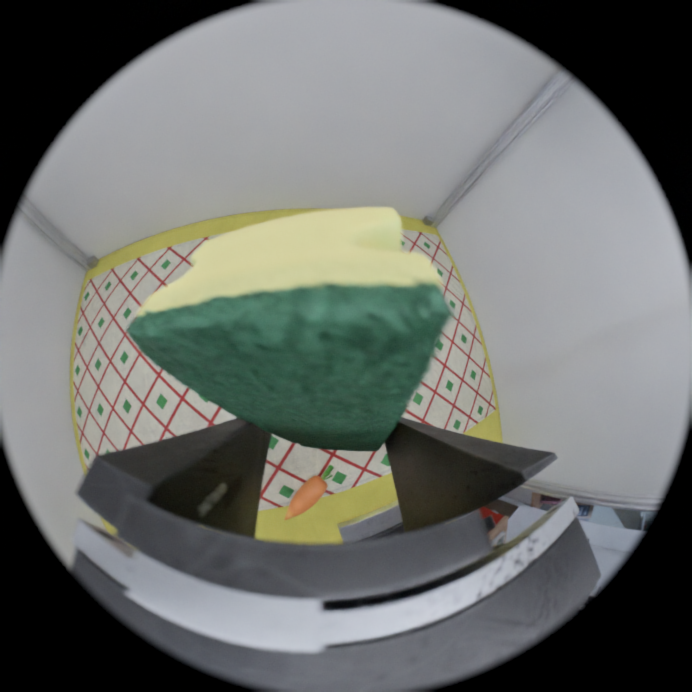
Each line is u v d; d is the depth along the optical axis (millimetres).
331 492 313
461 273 548
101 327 237
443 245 571
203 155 205
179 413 273
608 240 111
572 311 239
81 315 212
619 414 121
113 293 261
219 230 375
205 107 112
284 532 267
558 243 229
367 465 344
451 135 245
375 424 55
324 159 312
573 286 224
